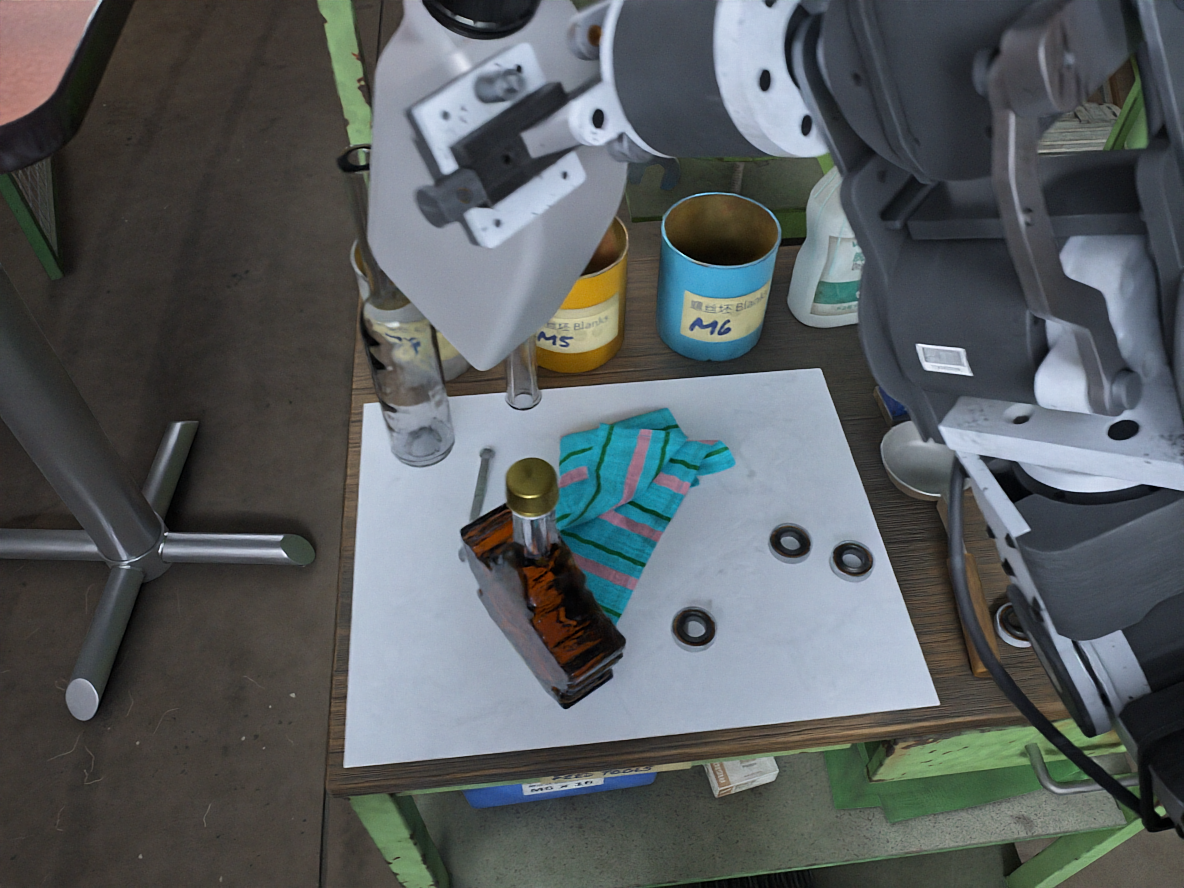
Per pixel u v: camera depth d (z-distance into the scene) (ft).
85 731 4.595
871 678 1.981
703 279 2.348
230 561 5.094
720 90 0.777
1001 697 1.960
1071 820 2.905
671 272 2.411
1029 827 2.893
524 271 1.254
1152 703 0.953
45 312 6.503
